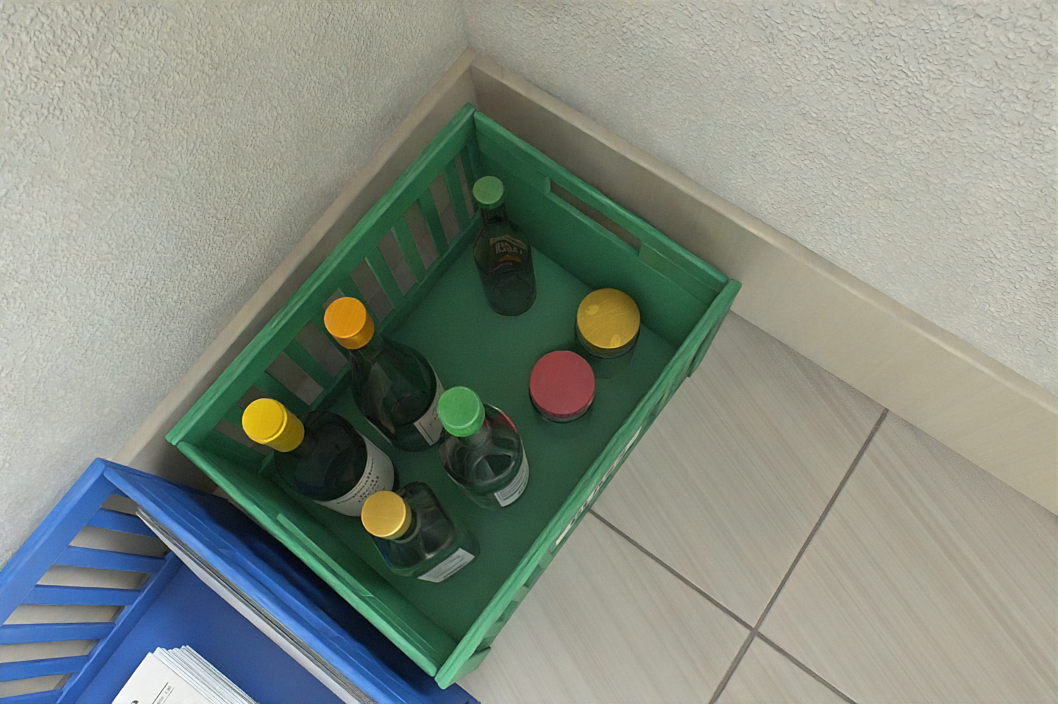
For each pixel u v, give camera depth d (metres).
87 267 0.543
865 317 0.726
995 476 0.817
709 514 0.821
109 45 0.461
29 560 0.595
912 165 0.553
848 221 0.650
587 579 0.807
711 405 0.857
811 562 0.801
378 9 0.653
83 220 0.517
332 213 0.756
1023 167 0.495
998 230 0.552
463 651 0.584
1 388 0.538
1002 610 0.778
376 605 0.629
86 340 0.581
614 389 0.856
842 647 0.775
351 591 0.605
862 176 0.595
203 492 0.789
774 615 0.787
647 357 0.865
